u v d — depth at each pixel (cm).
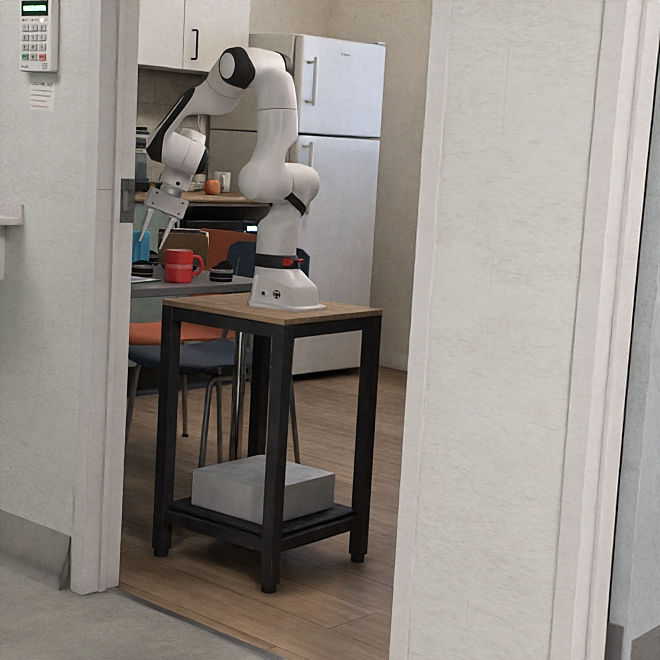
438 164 257.9
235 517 366.7
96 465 341.3
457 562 262.0
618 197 235.5
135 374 440.7
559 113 239.9
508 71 246.7
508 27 246.1
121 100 330.2
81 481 341.1
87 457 339.0
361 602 349.7
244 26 644.4
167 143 390.4
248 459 390.4
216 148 671.7
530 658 251.8
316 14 725.7
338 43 645.0
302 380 664.1
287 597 350.2
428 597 267.5
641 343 250.3
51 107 340.8
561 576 245.0
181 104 383.4
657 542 262.8
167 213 406.4
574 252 239.6
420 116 692.8
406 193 702.2
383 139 710.5
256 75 363.6
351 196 666.7
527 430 248.8
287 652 313.3
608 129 232.6
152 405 583.1
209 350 455.5
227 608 339.7
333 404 608.2
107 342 338.2
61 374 345.5
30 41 340.5
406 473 268.2
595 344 237.0
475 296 254.9
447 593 264.2
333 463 497.1
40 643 311.4
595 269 236.0
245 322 350.2
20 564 361.5
